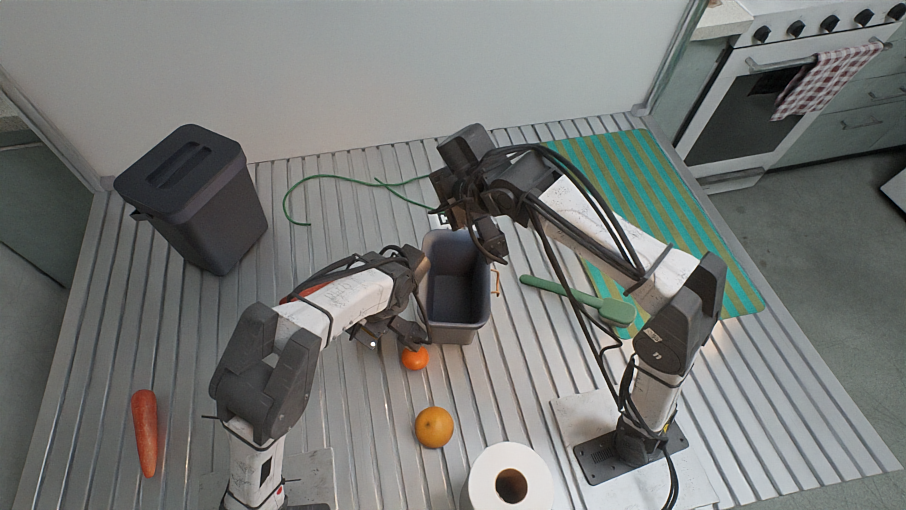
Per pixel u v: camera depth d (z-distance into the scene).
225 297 1.004
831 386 0.908
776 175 2.243
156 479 0.808
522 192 0.543
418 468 0.821
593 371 0.920
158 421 0.861
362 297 0.608
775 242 2.024
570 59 1.157
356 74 1.070
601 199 0.483
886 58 1.658
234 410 0.505
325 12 0.940
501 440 0.848
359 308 0.615
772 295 1.018
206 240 0.916
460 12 0.998
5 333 1.400
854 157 2.308
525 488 0.614
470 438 0.849
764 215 2.107
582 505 0.791
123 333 0.956
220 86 1.025
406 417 0.869
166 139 0.907
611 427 0.848
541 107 1.268
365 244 1.083
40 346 1.524
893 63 1.689
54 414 0.867
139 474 0.813
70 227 1.436
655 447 0.701
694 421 0.879
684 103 1.603
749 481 0.819
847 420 0.879
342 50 1.015
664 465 0.813
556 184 0.549
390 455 0.832
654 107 1.315
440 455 0.844
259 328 0.498
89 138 1.065
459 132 0.616
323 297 0.570
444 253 0.974
